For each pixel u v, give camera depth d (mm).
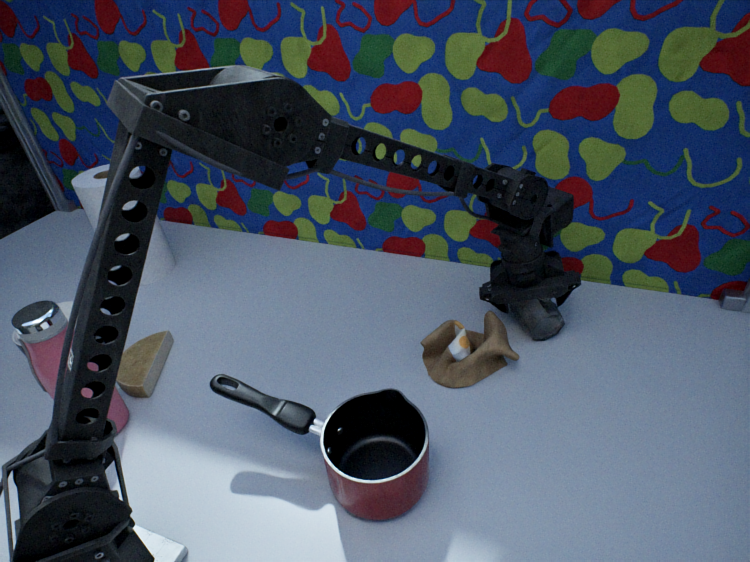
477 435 654
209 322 904
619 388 701
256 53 905
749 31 628
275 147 381
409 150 497
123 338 401
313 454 650
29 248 1207
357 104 888
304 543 553
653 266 854
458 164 550
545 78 748
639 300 859
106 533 449
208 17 899
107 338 423
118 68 1046
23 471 437
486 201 678
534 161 827
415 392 725
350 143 450
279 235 1152
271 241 1140
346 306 912
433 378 737
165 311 943
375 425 651
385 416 638
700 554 511
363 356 797
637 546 523
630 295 873
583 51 709
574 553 522
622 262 871
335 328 861
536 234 677
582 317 834
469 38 755
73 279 1069
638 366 733
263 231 1164
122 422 704
